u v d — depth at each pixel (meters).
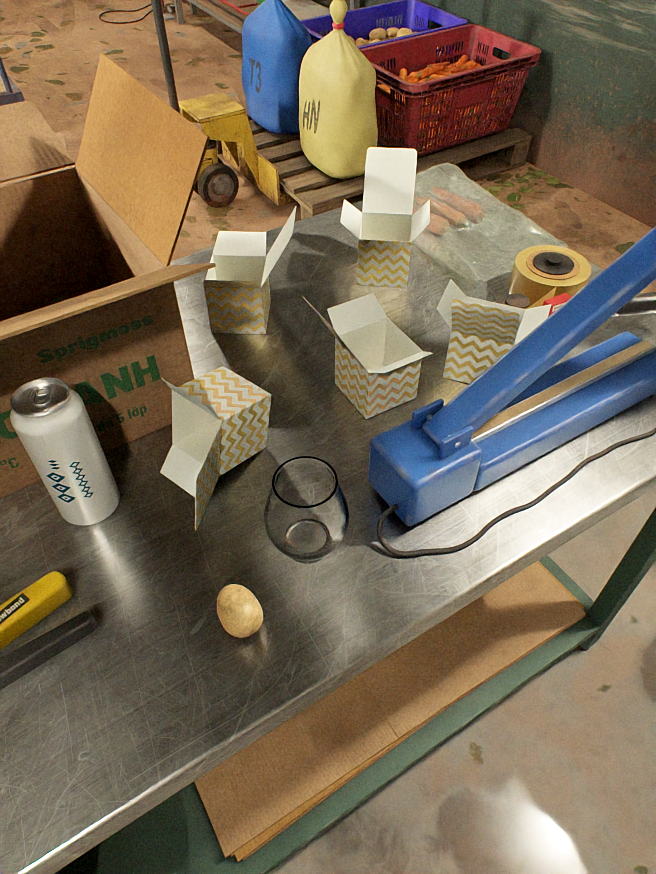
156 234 0.684
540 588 1.386
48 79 3.801
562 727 1.356
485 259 1.067
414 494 0.649
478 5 3.005
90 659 0.607
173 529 0.705
